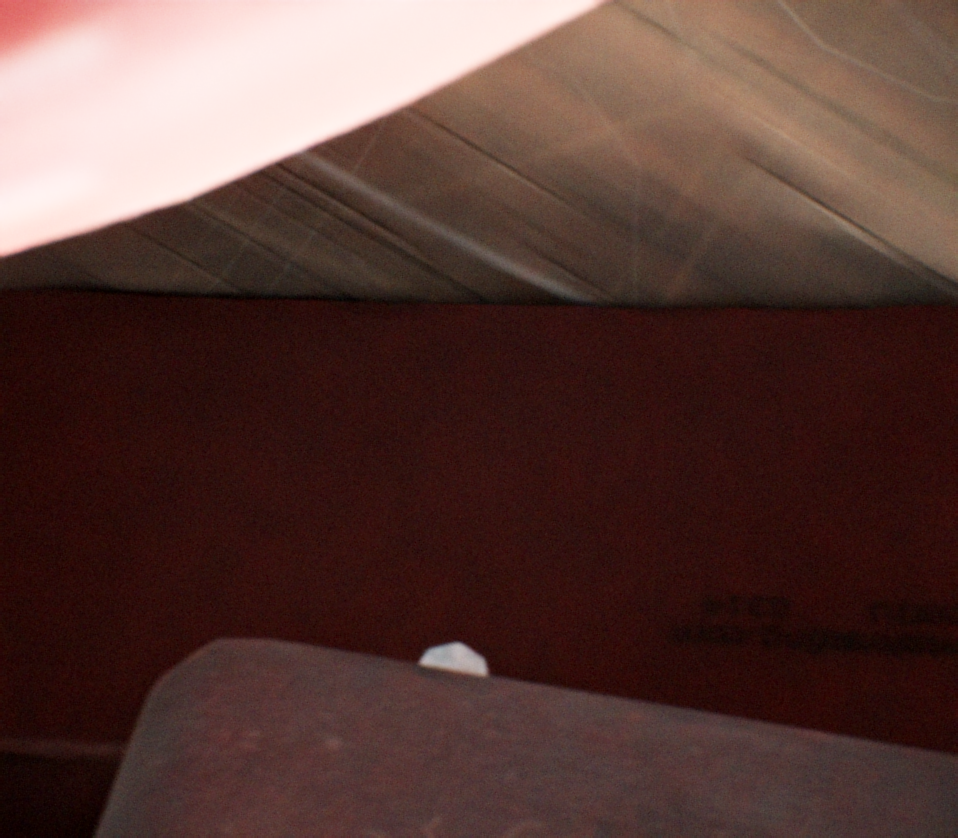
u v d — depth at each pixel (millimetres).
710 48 131
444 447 125
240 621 111
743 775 52
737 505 118
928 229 136
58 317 142
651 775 51
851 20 129
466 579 113
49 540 119
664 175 137
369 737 50
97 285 148
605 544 116
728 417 126
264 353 136
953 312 136
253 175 141
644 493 120
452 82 135
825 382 129
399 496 121
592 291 142
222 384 133
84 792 104
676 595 111
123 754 101
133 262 146
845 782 53
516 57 134
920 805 52
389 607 111
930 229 136
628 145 136
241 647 54
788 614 109
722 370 131
